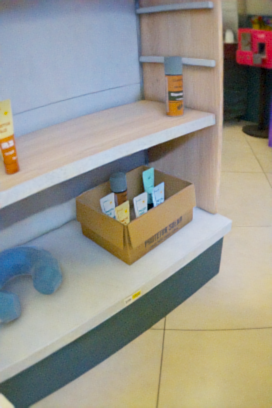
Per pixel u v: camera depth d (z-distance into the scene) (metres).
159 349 0.904
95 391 0.779
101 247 0.953
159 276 0.848
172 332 0.958
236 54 2.447
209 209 1.073
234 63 2.471
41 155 0.675
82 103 0.944
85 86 0.927
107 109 0.998
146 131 0.762
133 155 1.176
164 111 0.927
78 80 0.901
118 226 0.815
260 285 1.097
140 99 1.096
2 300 0.666
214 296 1.078
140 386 0.791
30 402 0.714
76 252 0.937
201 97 0.904
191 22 0.801
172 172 1.149
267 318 0.959
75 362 0.781
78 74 0.893
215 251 1.084
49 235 1.021
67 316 0.721
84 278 0.838
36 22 0.728
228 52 2.363
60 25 0.781
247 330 0.929
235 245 1.316
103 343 0.835
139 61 1.023
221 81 0.832
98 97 0.975
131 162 1.182
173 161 1.121
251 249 1.283
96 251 0.937
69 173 0.619
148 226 0.857
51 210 1.014
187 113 0.896
